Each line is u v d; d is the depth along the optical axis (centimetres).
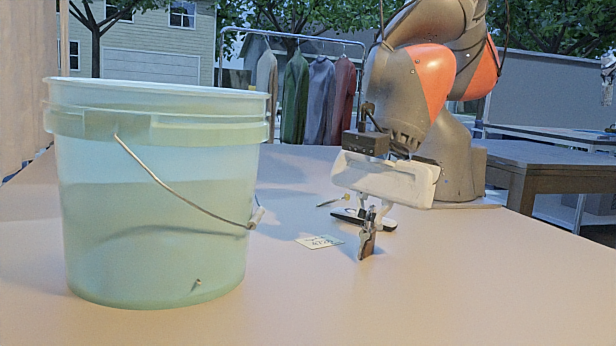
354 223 102.7
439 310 65.8
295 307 63.2
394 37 86.9
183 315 58.6
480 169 137.2
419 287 73.0
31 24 145.6
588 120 512.3
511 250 94.9
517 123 479.4
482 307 67.9
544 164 198.4
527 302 70.8
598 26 1271.3
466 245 95.7
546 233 109.5
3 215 90.6
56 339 51.3
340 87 348.5
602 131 501.1
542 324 64.2
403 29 87.0
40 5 155.5
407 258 85.4
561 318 66.4
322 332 57.3
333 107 329.3
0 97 115.4
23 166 464.3
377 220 82.1
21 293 60.8
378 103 84.1
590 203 409.3
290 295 66.6
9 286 62.4
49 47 173.2
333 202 122.2
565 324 64.7
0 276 65.1
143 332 54.1
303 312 62.0
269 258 79.9
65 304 59.0
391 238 96.3
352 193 134.5
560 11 1115.5
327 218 107.0
